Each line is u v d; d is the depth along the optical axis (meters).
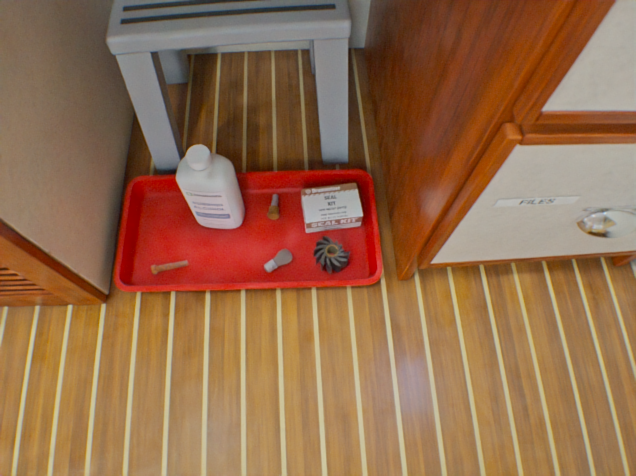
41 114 0.516
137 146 0.811
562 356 0.659
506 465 0.594
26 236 0.480
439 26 0.448
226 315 0.682
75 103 0.605
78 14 0.614
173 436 0.608
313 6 0.542
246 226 0.744
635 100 0.297
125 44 0.528
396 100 0.658
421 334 0.673
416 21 0.528
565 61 0.257
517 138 0.331
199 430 0.612
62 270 0.557
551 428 0.615
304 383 0.642
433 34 0.469
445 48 0.435
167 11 0.539
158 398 0.629
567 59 0.255
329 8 0.541
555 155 0.361
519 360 0.657
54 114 0.547
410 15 0.552
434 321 0.682
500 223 0.486
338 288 0.703
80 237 0.608
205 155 0.579
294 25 0.532
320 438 0.610
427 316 0.685
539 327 0.678
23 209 0.474
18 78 0.469
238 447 0.604
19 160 0.470
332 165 0.798
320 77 0.616
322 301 0.694
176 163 0.754
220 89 0.869
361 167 0.797
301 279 0.706
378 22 0.753
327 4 0.544
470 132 0.387
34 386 0.631
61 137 0.564
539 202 0.440
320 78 0.618
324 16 0.537
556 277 0.713
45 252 0.523
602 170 0.388
